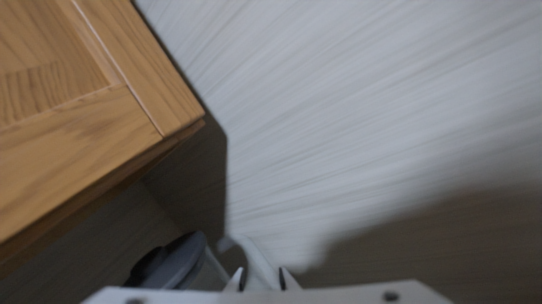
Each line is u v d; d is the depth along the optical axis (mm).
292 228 336
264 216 352
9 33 146
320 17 190
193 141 344
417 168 213
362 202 261
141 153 195
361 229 280
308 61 214
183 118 228
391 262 282
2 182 125
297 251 357
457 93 169
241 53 241
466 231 217
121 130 186
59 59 166
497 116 161
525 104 149
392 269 287
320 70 213
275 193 317
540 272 197
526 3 124
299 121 249
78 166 157
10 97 142
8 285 303
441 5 146
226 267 499
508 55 141
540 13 122
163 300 90
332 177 264
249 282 485
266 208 341
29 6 160
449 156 194
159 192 475
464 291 251
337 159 250
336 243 310
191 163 373
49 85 161
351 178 253
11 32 147
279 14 204
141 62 214
